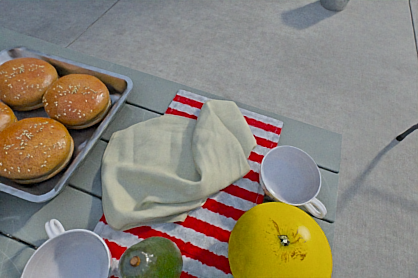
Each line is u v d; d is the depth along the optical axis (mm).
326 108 1313
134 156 393
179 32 1578
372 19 1815
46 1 1661
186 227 341
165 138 414
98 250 310
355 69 1499
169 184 344
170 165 386
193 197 336
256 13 1754
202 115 419
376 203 1042
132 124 432
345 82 1431
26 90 398
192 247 328
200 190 333
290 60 1504
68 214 344
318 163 415
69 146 366
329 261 247
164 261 249
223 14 1720
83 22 1567
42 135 348
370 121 1285
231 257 269
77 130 415
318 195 384
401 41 1690
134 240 328
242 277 250
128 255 231
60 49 522
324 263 240
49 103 386
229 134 401
